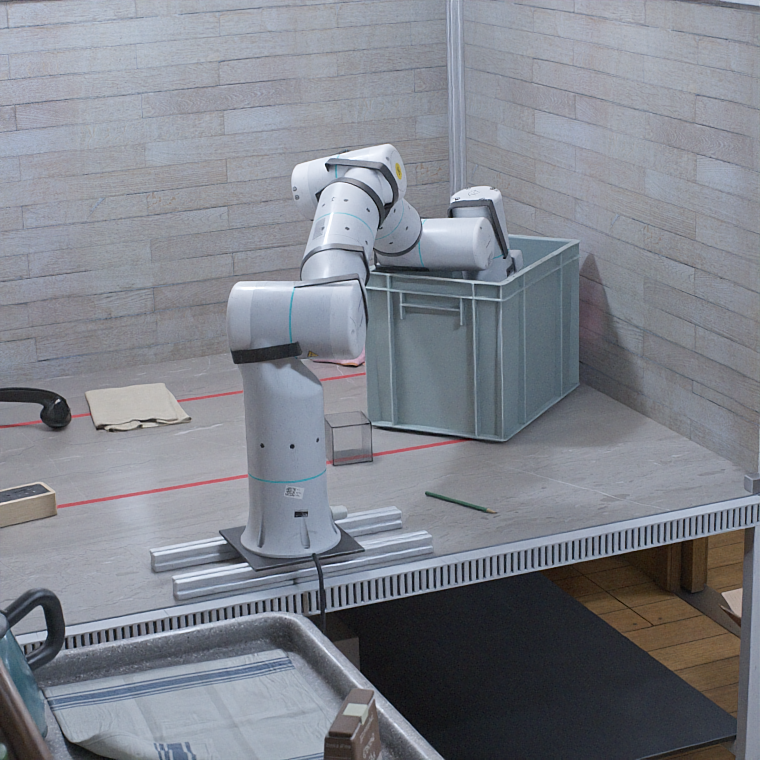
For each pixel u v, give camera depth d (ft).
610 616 14.589
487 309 11.209
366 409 12.190
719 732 11.097
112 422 12.013
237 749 6.397
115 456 11.438
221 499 10.650
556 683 11.826
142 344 13.324
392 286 11.462
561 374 12.130
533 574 13.553
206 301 13.427
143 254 13.146
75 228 12.901
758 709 10.936
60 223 12.849
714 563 15.540
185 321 13.405
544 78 12.470
